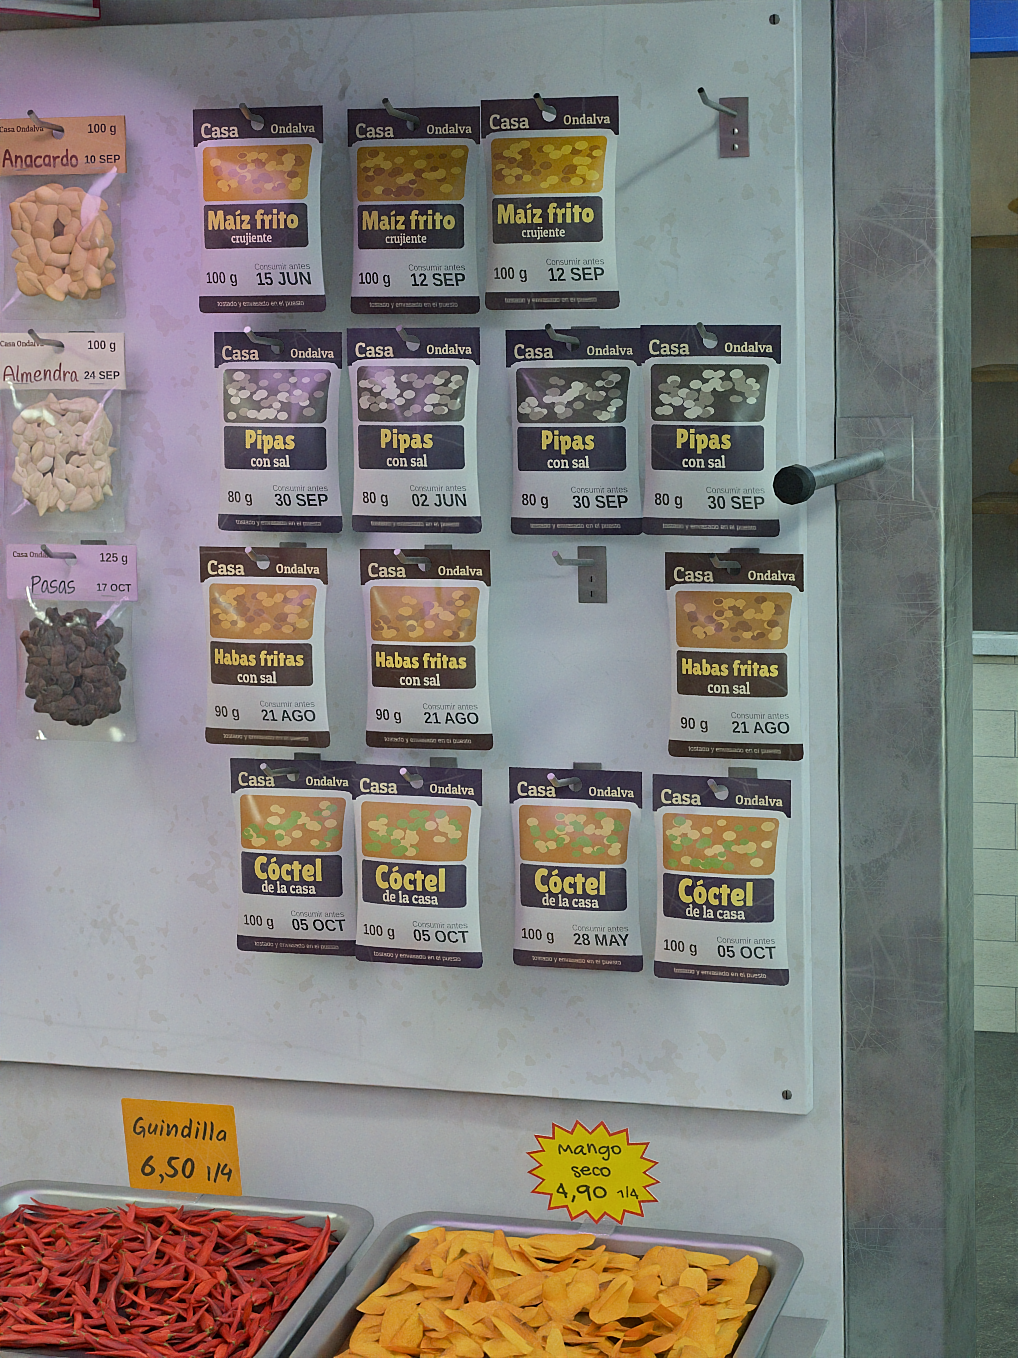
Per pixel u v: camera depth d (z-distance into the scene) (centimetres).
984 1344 544.4
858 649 250.0
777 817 245.3
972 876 258.7
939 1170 253.2
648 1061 257.4
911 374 246.1
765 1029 254.1
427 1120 266.2
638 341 247.1
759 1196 258.1
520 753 257.6
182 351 262.3
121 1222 267.3
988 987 747.2
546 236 243.5
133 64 260.5
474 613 253.3
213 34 258.1
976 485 955.7
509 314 253.3
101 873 270.5
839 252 246.7
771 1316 243.6
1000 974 745.9
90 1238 265.2
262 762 261.3
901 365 246.2
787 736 246.7
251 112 251.6
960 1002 255.7
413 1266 255.8
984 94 940.8
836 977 253.8
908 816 250.4
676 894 247.2
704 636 246.9
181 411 263.0
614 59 248.1
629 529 248.9
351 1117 268.3
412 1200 267.5
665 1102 257.4
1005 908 743.6
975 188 945.0
